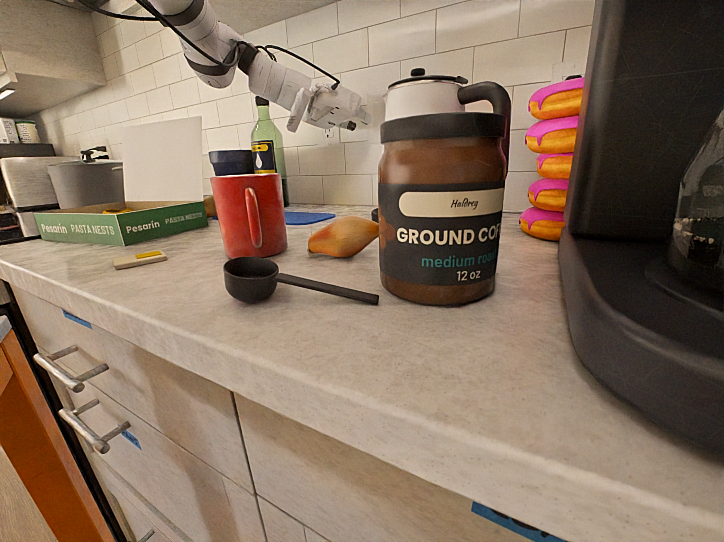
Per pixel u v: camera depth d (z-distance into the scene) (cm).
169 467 42.2
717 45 18.2
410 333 19.9
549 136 35.5
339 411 15.5
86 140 144.3
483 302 23.8
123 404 41.0
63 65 110.4
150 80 108.9
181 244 46.9
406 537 19.9
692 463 10.5
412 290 23.3
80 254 43.6
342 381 15.7
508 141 43.5
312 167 86.6
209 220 68.6
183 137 59.7
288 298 25.9
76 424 41.8
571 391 14.3
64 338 45.9
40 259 41.9
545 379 15.2
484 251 22.2
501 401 13.9
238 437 27.1
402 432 13.8
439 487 17.1
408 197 21.3
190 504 42.8
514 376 15.5
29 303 50.6
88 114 136.6
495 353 17.4
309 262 35.4
